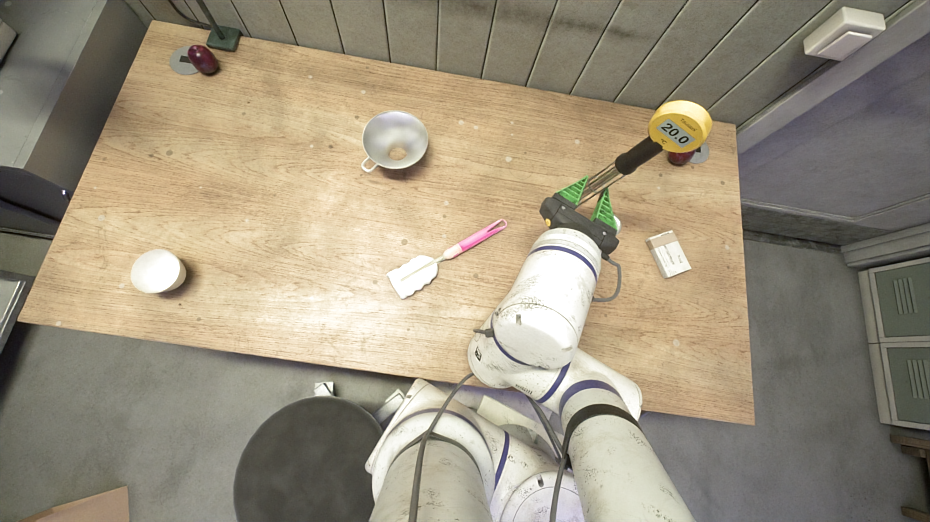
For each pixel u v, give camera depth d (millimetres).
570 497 537
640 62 794
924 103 903
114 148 773
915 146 1046
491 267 776
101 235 726
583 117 889
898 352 1472
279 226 760
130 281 709
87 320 685
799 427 1473
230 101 822
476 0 710
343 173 801
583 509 341
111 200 745
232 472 1272
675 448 1413
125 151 773
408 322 733
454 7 731
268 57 858
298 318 718
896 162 1120
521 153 850
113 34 805
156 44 842
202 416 1307
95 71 779
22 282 1238
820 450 1457
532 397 553
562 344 420
